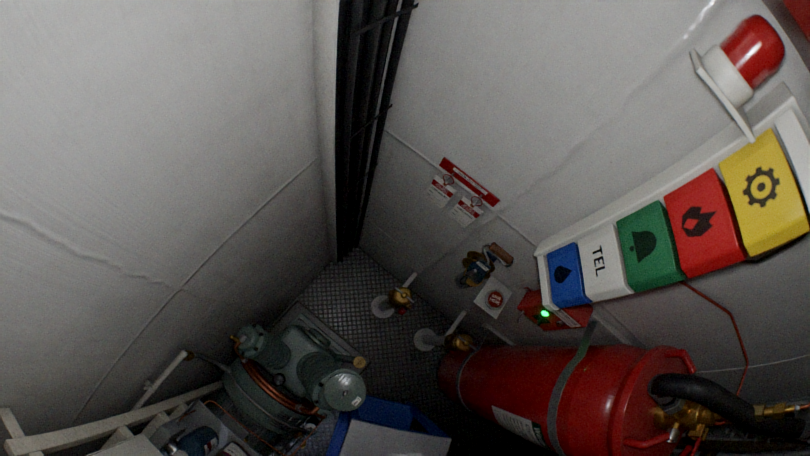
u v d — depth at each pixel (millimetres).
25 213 181
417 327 1874
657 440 361
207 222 554
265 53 386
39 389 256
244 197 617
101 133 240
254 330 949
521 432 828
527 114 517
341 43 450
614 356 640
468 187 797
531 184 640
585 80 389
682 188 278
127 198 334
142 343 573
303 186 838
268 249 933
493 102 549
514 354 1108
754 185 168
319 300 1847
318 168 839
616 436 446
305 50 451
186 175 420
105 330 417
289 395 1249
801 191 121
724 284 384
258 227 771
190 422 746
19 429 153
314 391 885
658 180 325
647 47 278
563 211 627
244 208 647
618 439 438
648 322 644
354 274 1946
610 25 296
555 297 540
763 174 155
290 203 843
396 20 534
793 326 225
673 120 318
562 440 608
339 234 1489
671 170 303
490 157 668
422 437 956
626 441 423
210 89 350
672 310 548
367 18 442
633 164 424
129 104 254
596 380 610
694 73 247
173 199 426
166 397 932
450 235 1071
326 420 1046
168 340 694
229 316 1021
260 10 317
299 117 586
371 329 1828
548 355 905
